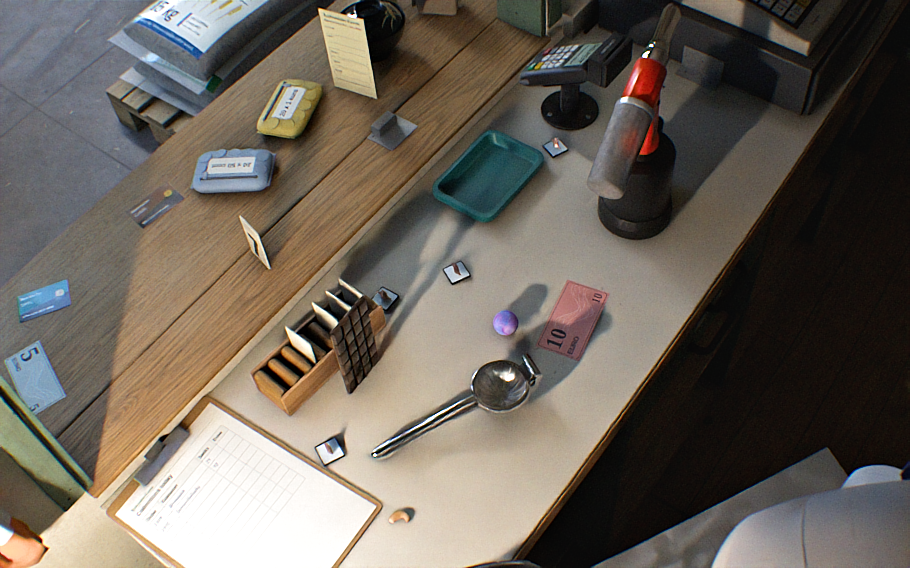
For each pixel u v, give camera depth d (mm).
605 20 1778
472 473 1292
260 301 1432
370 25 1653
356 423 1348
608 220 1503
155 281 1468
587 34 1802
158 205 1560
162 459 1319
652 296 1441
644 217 1471
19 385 1366
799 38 1553
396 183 1552
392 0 1780
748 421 2308
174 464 1321
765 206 1530
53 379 1370
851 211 2670
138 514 1278
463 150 1643
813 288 2524
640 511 2194
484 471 1292
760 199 1538
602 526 1903
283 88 1668
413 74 1703
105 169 2967
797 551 587
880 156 2787
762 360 2406
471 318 1440
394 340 1426
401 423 1344
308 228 1509
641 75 1275
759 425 2299
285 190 1560
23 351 1405
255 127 1652
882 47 2397
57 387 1362
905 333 2419
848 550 567
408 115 1642
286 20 2939
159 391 1350
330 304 1401
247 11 2785
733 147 1609
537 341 1408
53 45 3373
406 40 1760
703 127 1640
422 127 1623
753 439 2279
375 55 1687
